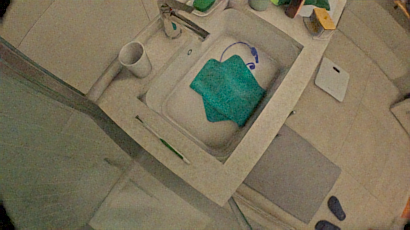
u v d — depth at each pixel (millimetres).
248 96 700
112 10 409
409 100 1131
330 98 1466
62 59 365
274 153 1370
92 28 392
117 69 567
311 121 1425
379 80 1515
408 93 1389
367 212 1233
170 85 708
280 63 753
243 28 738
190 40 630
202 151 535
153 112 558
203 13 627
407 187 1250
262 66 768
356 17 1347
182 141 541
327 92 1451
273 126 549
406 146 1356
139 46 514
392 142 1373
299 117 1432
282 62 738
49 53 319
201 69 759
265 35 695
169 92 732
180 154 524
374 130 1403
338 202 1224
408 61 1151
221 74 717
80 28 359
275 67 767
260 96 713
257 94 711
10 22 181
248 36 759
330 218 1247
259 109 643
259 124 551
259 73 761
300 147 1376
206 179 518
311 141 1391
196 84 728
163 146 537
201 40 524
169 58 594
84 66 449
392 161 1330
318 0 642
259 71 763
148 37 598
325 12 562
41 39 277
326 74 1481
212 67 760
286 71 648
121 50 494
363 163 1340
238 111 676
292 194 1301
